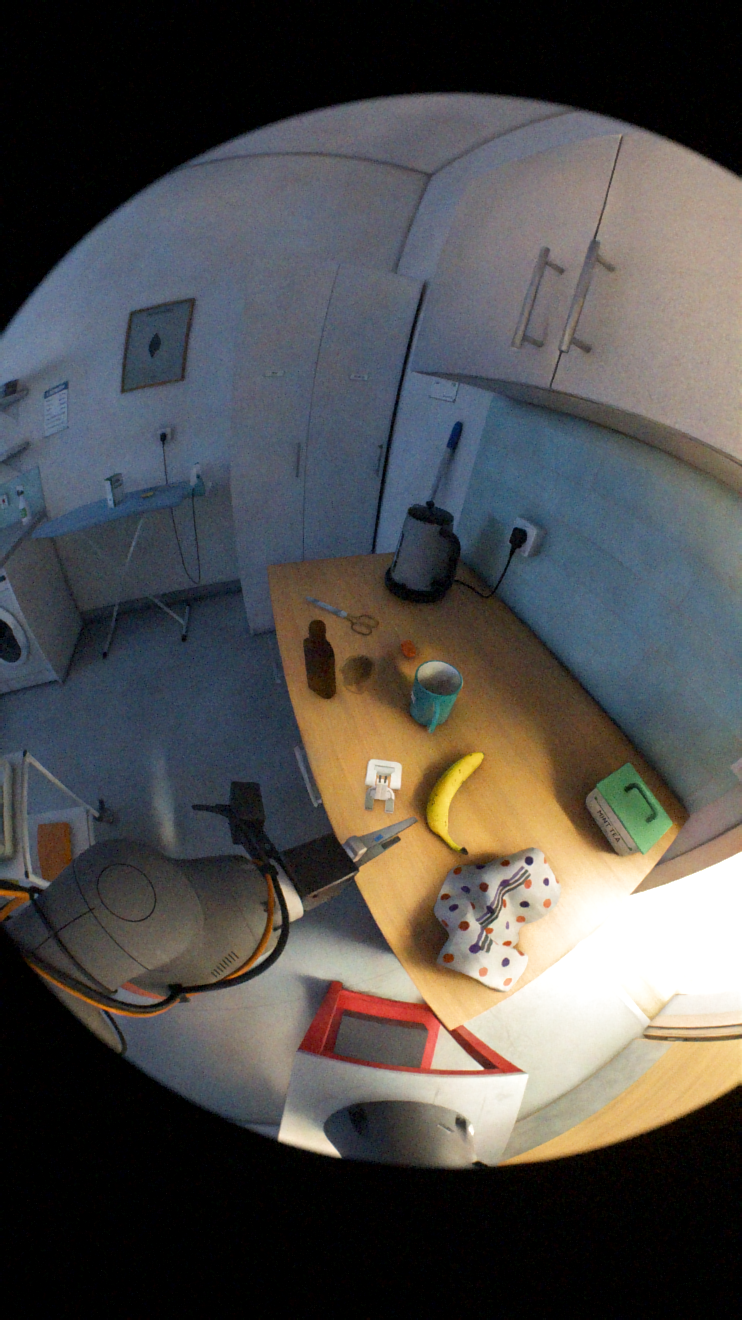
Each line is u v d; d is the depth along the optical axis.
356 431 1.316
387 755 0.515
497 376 0.390
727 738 0.450
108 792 0.798
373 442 1.395
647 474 0.515
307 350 0.939
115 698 1.137
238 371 0.852
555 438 0.677
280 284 0.657
